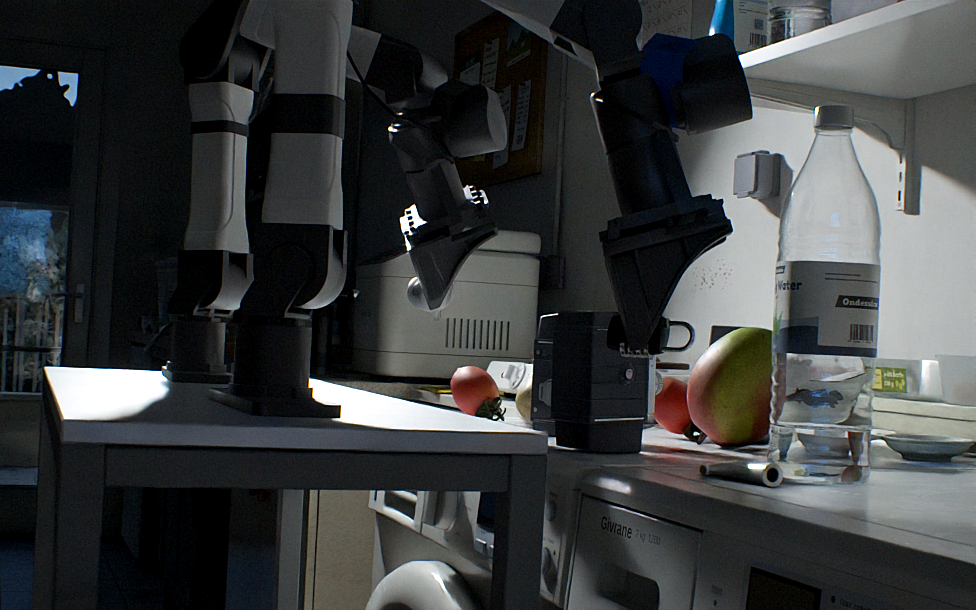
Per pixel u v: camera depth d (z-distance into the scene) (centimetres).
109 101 560.3
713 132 223.6
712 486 99.5
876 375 162.1
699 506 92.3
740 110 101.0
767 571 82.4
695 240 100.3
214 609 368.1
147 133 567.6
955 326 163.8
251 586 285.9
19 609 412.8
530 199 299.4
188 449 86.2
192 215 150.2
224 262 147.8
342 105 106.6
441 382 261.4
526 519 94.1
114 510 562.6
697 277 226.1
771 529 83.3
